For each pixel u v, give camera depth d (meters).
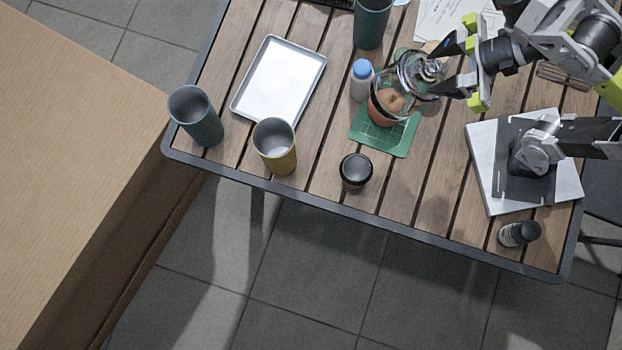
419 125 1.084
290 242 1.754
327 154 1.073
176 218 1.722
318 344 1.683
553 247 1.028
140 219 1.467
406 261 1.737
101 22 1.931
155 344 1.688
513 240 0.953
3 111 1.308
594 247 1.741
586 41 0.638
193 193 1.751
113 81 1.310
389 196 1.053
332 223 1.766
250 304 1.712
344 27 1.132
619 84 0.645
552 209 1.044
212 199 1.787
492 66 0.753
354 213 1.046
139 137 1.277
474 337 1.684
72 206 1.246
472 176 1.060
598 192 1.322
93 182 1.258
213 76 1.111
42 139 1.289
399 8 1.141
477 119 1.086
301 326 1.696
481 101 0.743
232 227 1.766
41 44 1.335
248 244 1.753
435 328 1.691
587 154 0.817
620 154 0.764
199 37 1.915
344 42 1.125
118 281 1.582
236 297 1.717
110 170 1.262
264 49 1.117
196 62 1.118
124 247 1.468
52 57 1.327
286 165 0.986
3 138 1.292
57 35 1.337
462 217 1.043
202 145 1.069
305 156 1.072
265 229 1.764
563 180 1.038
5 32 1.344
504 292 1.713
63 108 1.303
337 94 1.102
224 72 1.113
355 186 0.983
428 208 1.047
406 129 1.079
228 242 1.756
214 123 0.985
